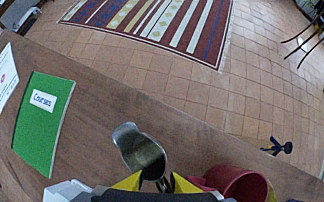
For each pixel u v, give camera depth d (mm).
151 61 1394
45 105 261
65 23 1583
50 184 224
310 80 1385
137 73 1362
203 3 1646
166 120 263
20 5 1337
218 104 1287
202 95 1308
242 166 239
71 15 1623
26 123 249
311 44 1604
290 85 1351
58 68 292
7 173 1035
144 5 1617
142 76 1354
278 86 1343
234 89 1326
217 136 255
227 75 1363
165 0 1647
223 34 1499
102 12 1601
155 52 1421
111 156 246
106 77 284
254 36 1521
